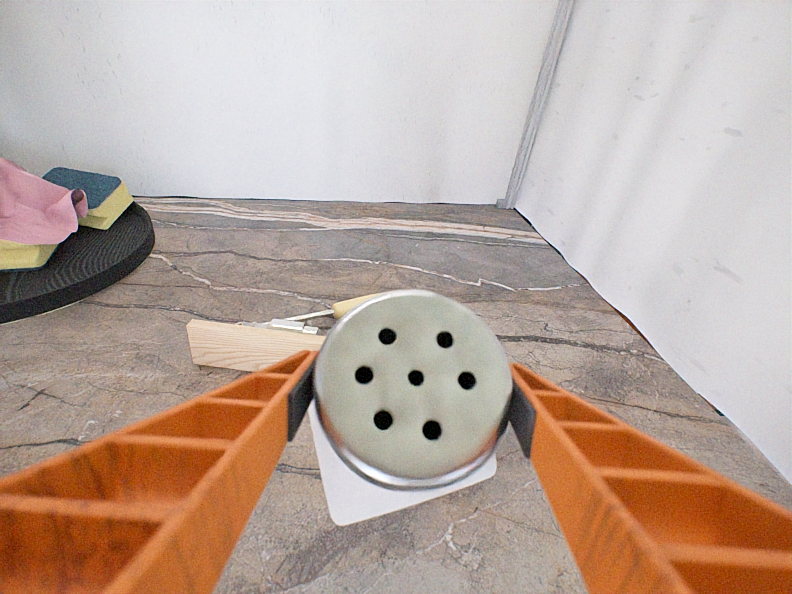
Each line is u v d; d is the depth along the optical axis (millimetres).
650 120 603
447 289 671
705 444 467
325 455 99
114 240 671
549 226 851
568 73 787
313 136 826
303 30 719
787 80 433
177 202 824
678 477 52
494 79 828
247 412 66
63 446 384
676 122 555
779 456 448
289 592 310
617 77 664
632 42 633
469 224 887
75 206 630
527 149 905
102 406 424
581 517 52
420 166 903
